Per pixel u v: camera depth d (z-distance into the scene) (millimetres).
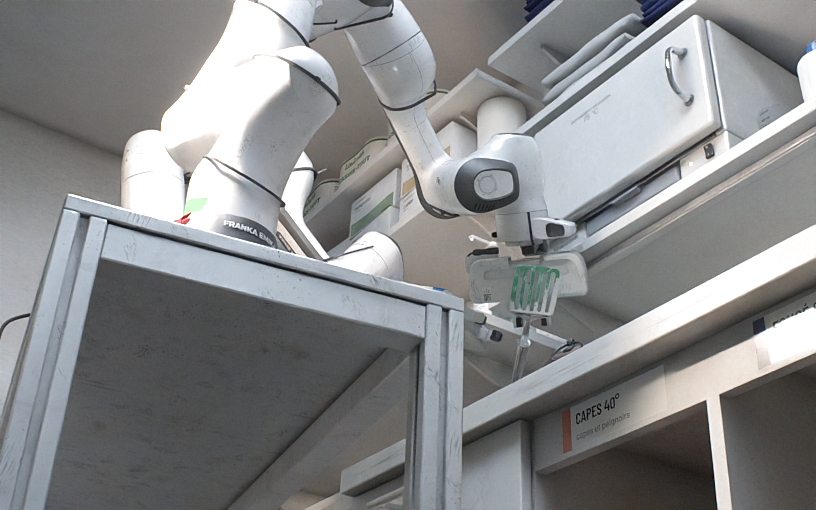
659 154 1695
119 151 3131
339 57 2751
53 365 850
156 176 1777
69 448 1403
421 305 1025
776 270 1040
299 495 2838
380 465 1546
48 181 2976
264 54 1278
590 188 1819
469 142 2424
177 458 1414
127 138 3076
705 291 1114
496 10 2585
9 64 2817
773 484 1092
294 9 1400
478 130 2363
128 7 2622
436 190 1751
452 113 2424
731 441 1081
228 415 1282
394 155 2567
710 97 1643
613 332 1215
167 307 1057
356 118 2960
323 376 1177
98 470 1470
